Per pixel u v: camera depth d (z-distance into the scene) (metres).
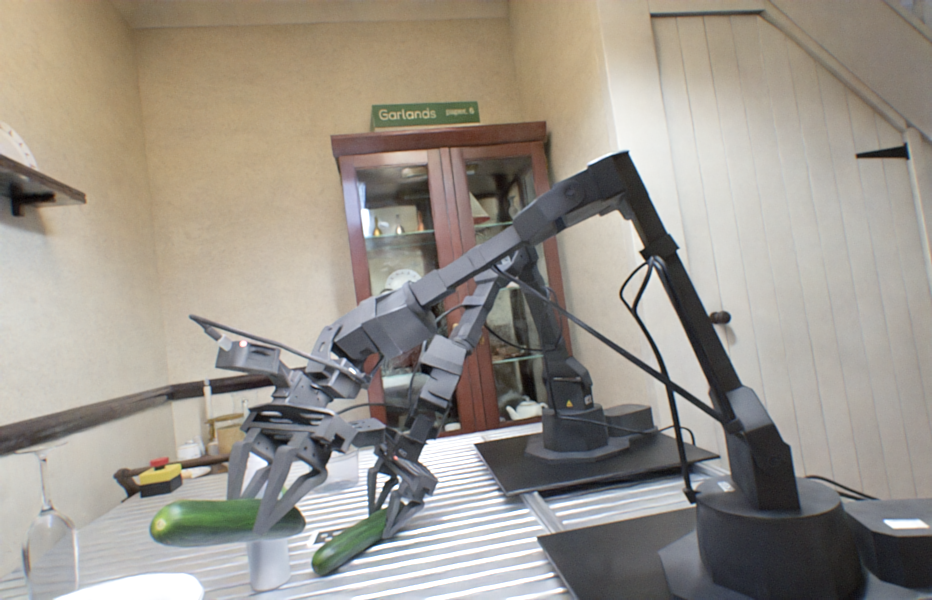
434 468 1.131
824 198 1.678
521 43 2.305
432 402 0.797
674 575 0.508
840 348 1.647
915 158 1.727
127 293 1.830
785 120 1.677
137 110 2.108
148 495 1.200
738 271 1.610
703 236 1.600
